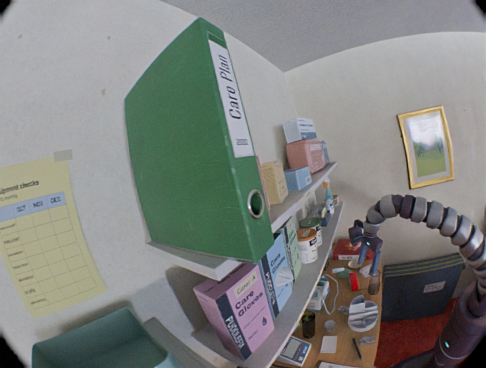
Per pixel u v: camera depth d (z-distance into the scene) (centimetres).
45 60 14.8
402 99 81.2
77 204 22.5
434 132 69.6
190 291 37.9
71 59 20.3
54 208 18.4
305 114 128.0
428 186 78.3
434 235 75.1
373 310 47.7
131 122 28.8
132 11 31.4
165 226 26.7
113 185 29.2
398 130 88.2
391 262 99.3
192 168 20.4
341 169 119.2
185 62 18.6
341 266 95.2
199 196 20.5
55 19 12.7
